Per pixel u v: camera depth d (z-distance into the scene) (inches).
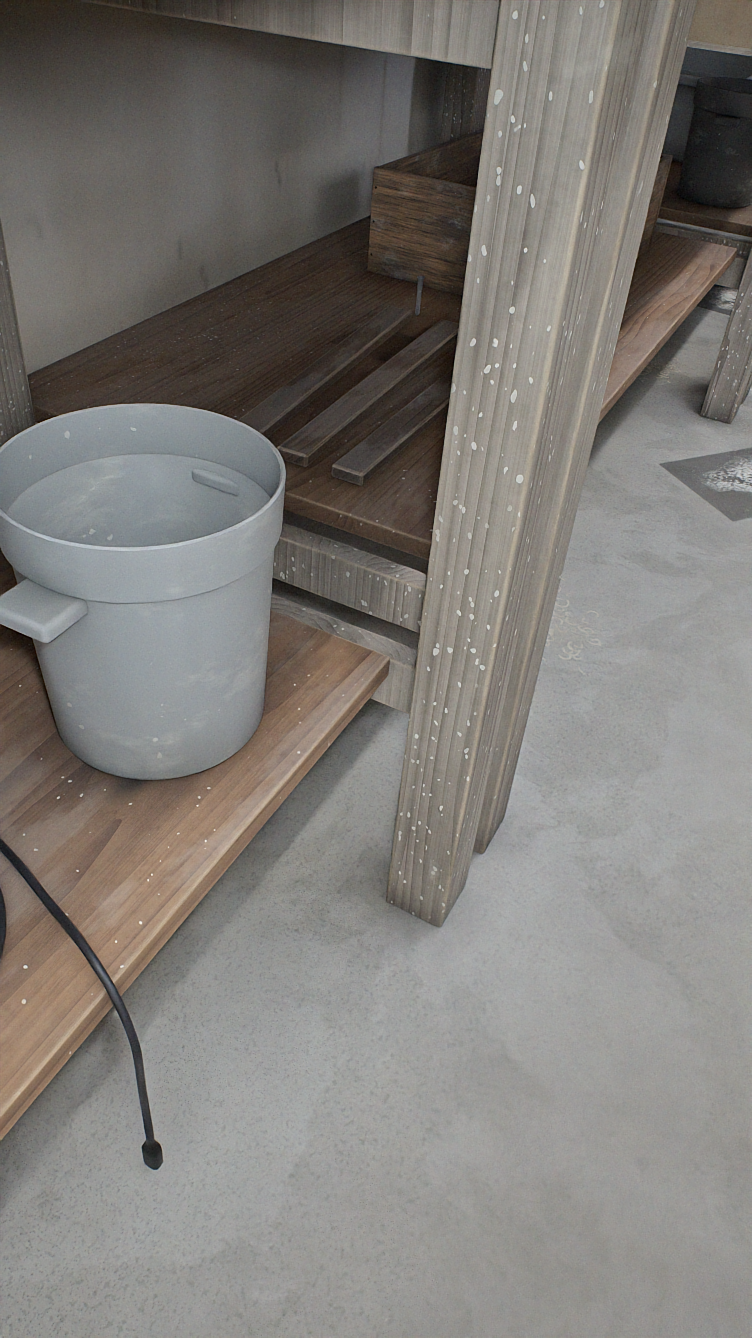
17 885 22.13
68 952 20.91
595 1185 29.35
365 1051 32.11
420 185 51.58
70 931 20.79
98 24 40.77
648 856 39.31
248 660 23.85
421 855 34.04
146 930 21.46
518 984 34.42
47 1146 29.12
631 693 47.04
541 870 38.39
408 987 34.03
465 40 19.71
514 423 23.13
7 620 20.24
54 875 22.41
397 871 35.23
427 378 45.06
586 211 20.21
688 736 44.97
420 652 28.70
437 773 31.28
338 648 29.46
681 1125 30.94
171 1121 29.93
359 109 61.21
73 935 20.71
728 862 39.36
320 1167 29.20
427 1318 26.38
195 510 26.06
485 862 38.50
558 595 52.92
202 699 23.30
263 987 33.64
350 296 52.56
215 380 43.31
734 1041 33.31
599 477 63.50
